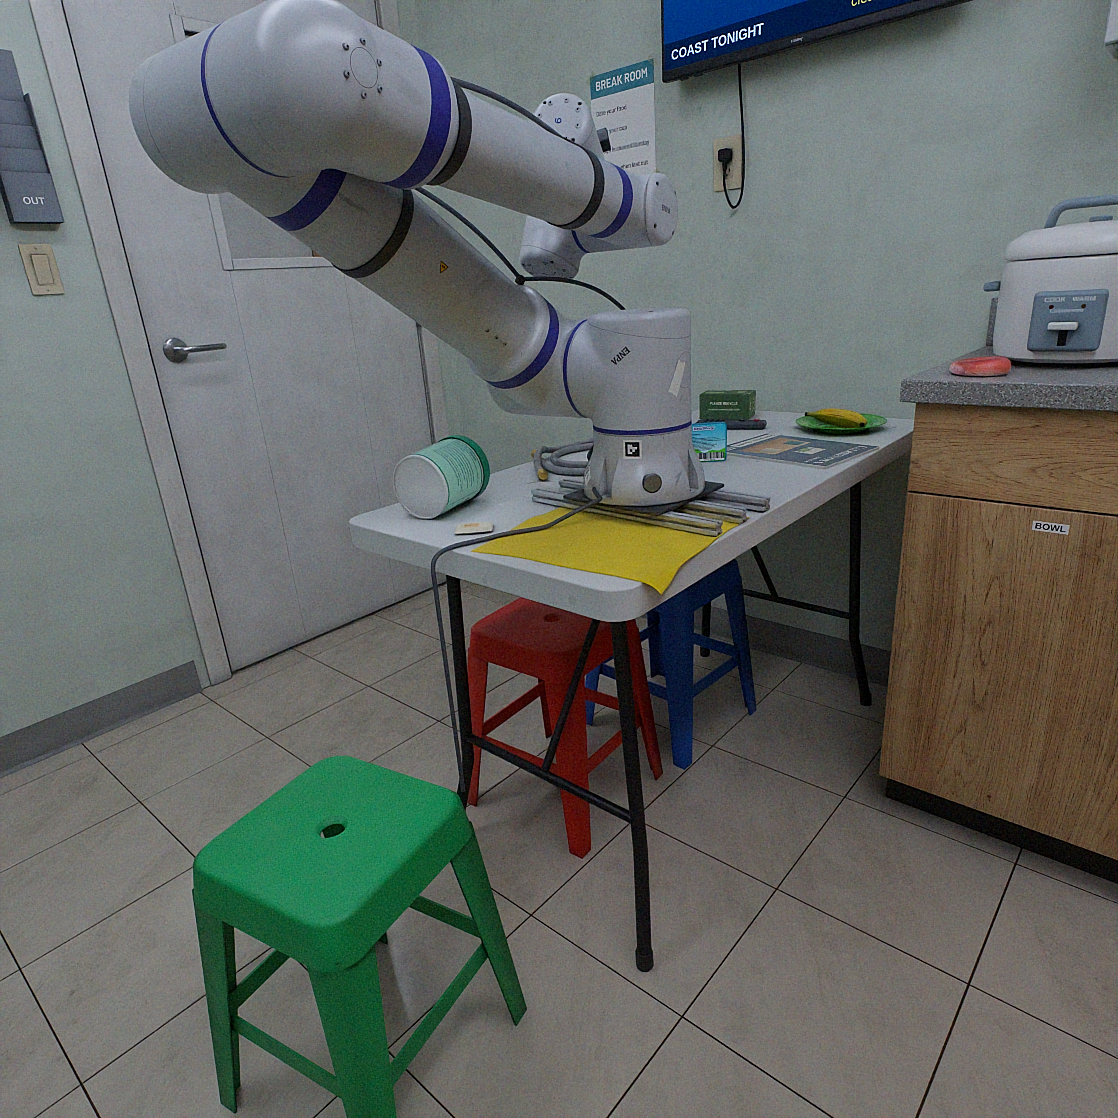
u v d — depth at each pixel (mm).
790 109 1758
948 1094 1031
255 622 2381
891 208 1682
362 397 2527
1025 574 1230
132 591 2081
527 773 1778
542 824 1605
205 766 1896
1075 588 1188
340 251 863
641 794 1192
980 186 1560
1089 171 1438
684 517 1090
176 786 1824
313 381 2380
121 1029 1212
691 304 2084
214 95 661
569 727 1434
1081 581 1180
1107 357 1200
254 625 2381
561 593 962
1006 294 1290
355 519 1279
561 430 2554
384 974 1276
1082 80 1404
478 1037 1157
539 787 1725
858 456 1454
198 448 2147
